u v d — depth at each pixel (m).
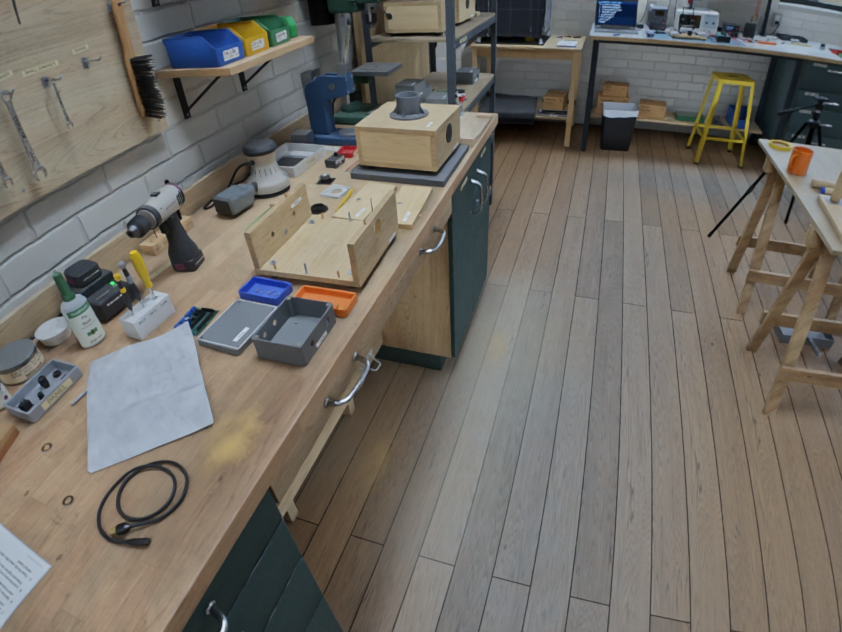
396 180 1.446
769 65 3.718
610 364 2.061
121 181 1.161
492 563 1.434
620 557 1.422
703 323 2.238
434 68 2.867
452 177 1.466
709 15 3.387
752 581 1.323
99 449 0.719
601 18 3.604
